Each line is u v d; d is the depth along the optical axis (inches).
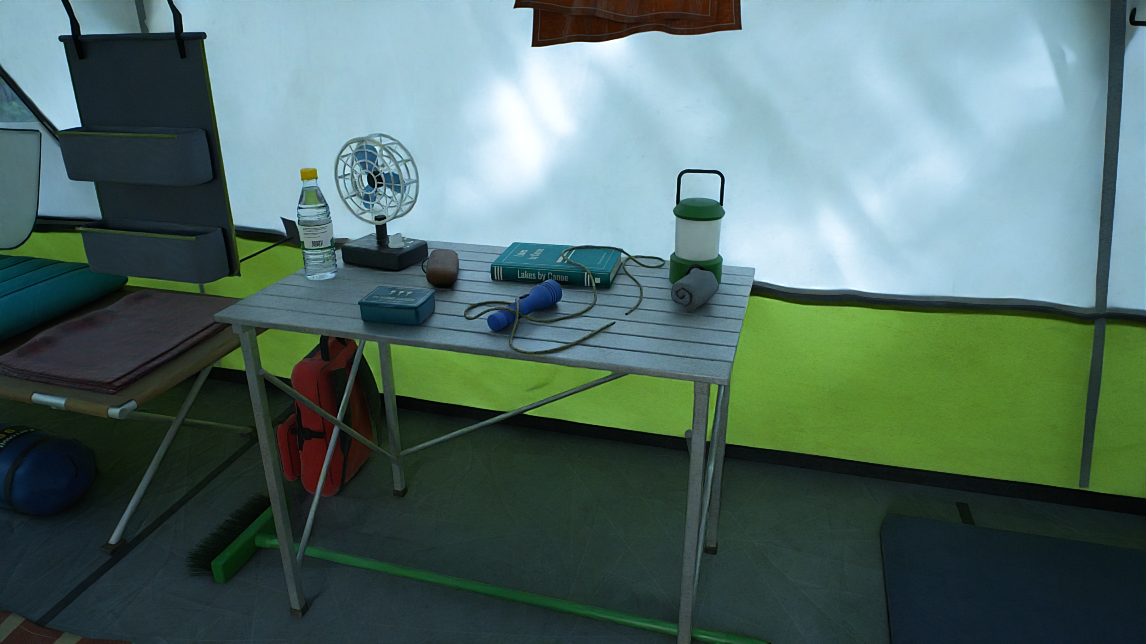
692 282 52.62
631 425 87.11
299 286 59.02
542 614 64.83
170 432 77.85
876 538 73.61
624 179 63.53
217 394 101.76
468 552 72.23
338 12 60.23
